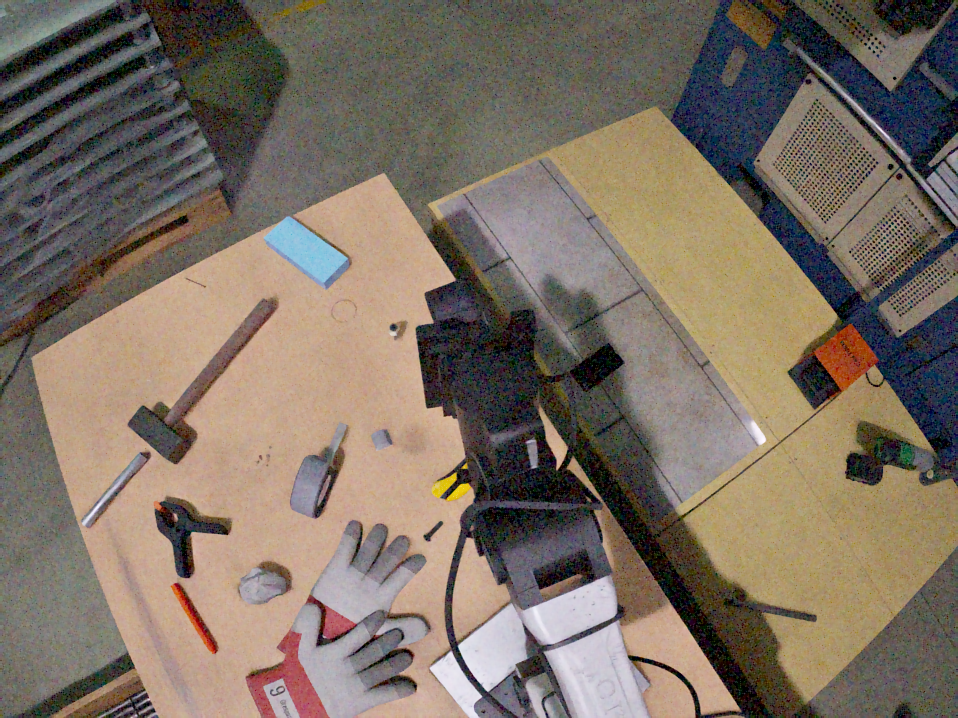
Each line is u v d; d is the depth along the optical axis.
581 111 2.360
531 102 2.363
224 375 0.936
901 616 1.646
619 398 1.753
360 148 2.226
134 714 1.240
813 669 1.467
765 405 1.769
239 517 0.852
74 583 1.561
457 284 0.612
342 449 0.902
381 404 0.933
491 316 1.979
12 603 1.513
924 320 1.657
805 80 1.622
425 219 2.112
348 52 2.439
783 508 1.647
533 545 0.386
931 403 1.749
